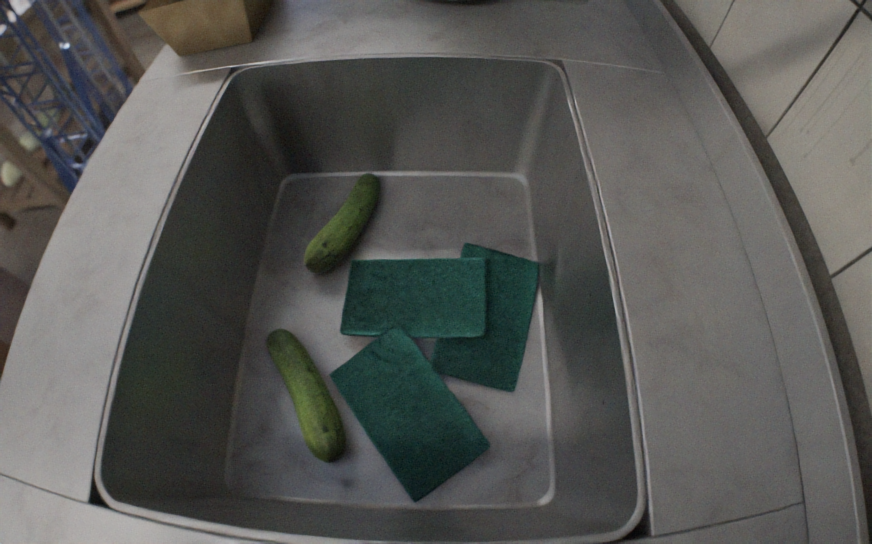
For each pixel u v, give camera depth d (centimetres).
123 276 29.2
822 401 22.4
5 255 128.8
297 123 50.4
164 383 31.5
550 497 40.8
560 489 39.7
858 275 22.2
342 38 44.0
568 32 46.0
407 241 54.5
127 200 32.8
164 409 31.2
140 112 38.7
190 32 40.1
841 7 19.8
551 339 46.6
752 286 30.4
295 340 45.0
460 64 43.4
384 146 55.1
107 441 23.7
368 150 55.6
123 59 147.9
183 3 35.8
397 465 41.6
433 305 48.6
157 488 28.0
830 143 24.0
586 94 40.1
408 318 48.2
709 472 23.9
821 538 19.9
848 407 22.7
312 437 39.0
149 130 37.2
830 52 22.3
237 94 42.9
